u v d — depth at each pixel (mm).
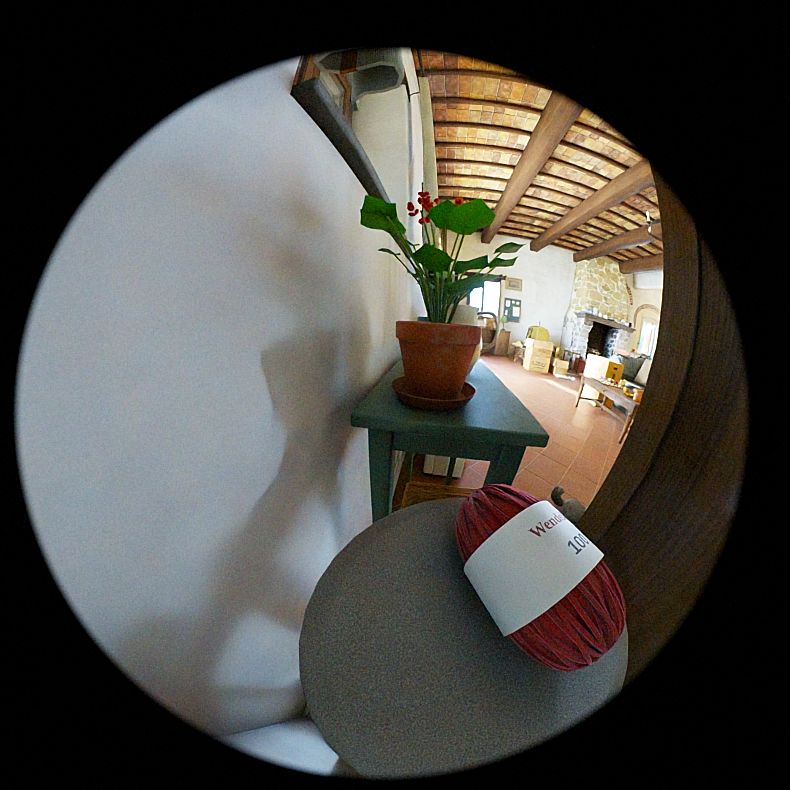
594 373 2327
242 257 126
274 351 190
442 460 1149
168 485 95
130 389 70
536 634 61
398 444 346
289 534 235
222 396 138
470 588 132
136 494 72
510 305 5741
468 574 119
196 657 73
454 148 1783
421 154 1139
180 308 91
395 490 1131
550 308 5384
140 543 68
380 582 141
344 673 76
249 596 155
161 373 88
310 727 140
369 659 86
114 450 62
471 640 94
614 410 2198
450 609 118
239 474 160
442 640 97
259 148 86
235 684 94
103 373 54
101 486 52
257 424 180
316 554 309
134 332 67
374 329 503
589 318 4202
